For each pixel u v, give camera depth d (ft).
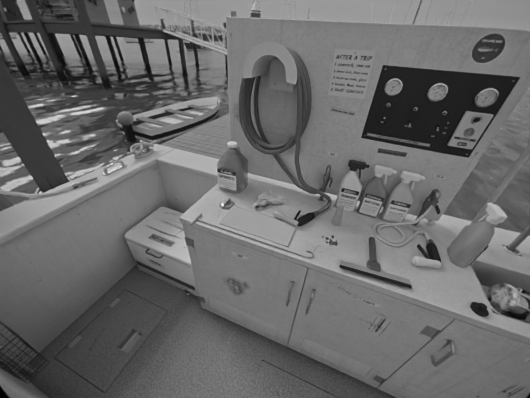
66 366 4.119
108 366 4.000
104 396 3.666
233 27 3.104
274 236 3.119
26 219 3.450
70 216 4.004
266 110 3.561
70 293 4.366
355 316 3.007
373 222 3.505
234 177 3.697
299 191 4.114
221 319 4.801
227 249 3.292
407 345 2.921
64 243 4.026
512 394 2.672
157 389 3.778
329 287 2.890
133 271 5.633
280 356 4.289
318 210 3.553
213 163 5.368
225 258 3.439
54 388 3.702
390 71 2.699
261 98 3.489
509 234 3.847
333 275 2.744
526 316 2.569
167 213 5.707
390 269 2.766
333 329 3.370
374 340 3.133
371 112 3.008
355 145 3.328
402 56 2.594
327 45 2.810
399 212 3.372
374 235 3.260
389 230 3.369
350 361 3.703
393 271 2.743
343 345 3.503
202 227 3.238
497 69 2.364
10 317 3.549
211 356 4.220
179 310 4.902
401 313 2.652
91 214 4.355
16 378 2.914
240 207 3.622
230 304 4.213
